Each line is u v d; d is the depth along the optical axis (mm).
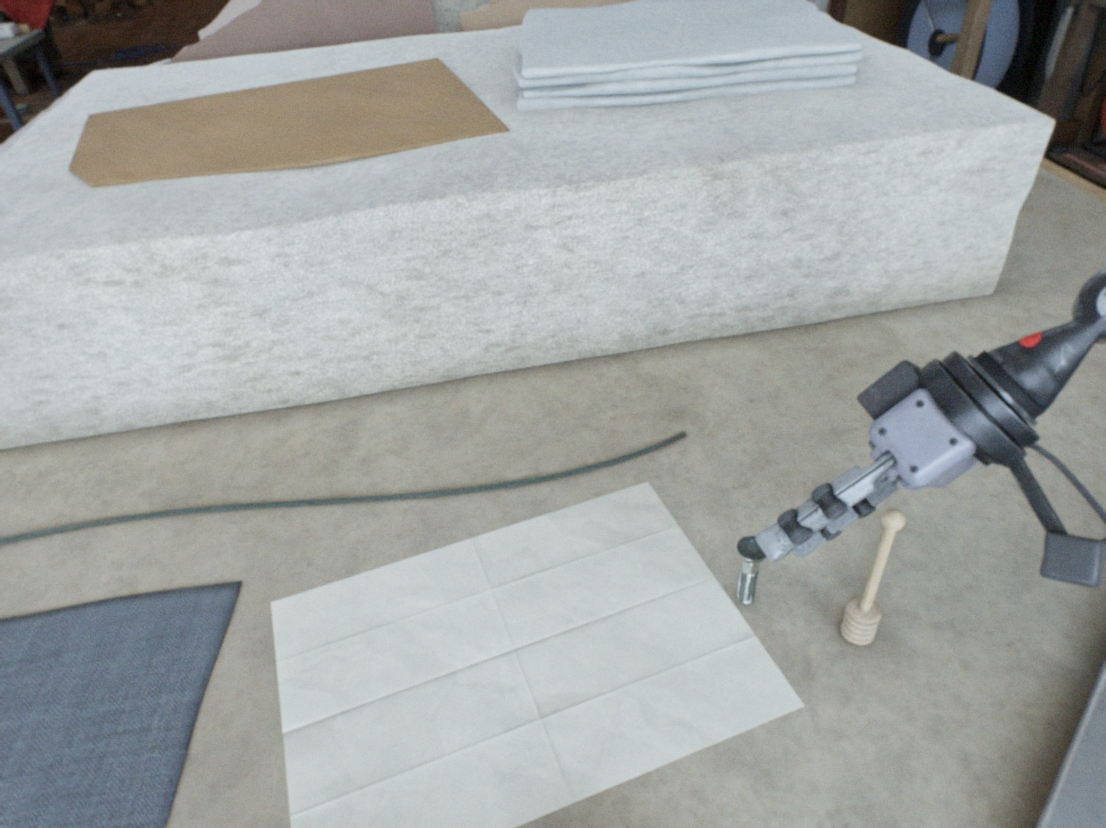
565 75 753
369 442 663
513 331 707
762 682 459
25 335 624
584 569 536
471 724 451
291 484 628
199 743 454
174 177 695
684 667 470
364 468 637
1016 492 565
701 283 706
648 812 405
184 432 693
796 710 444
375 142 728
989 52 2873
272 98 872
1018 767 410
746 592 496
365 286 651
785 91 768
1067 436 608
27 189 705
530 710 455
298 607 527
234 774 437
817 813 399
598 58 764
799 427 639
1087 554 366
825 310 750
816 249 706
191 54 1837
